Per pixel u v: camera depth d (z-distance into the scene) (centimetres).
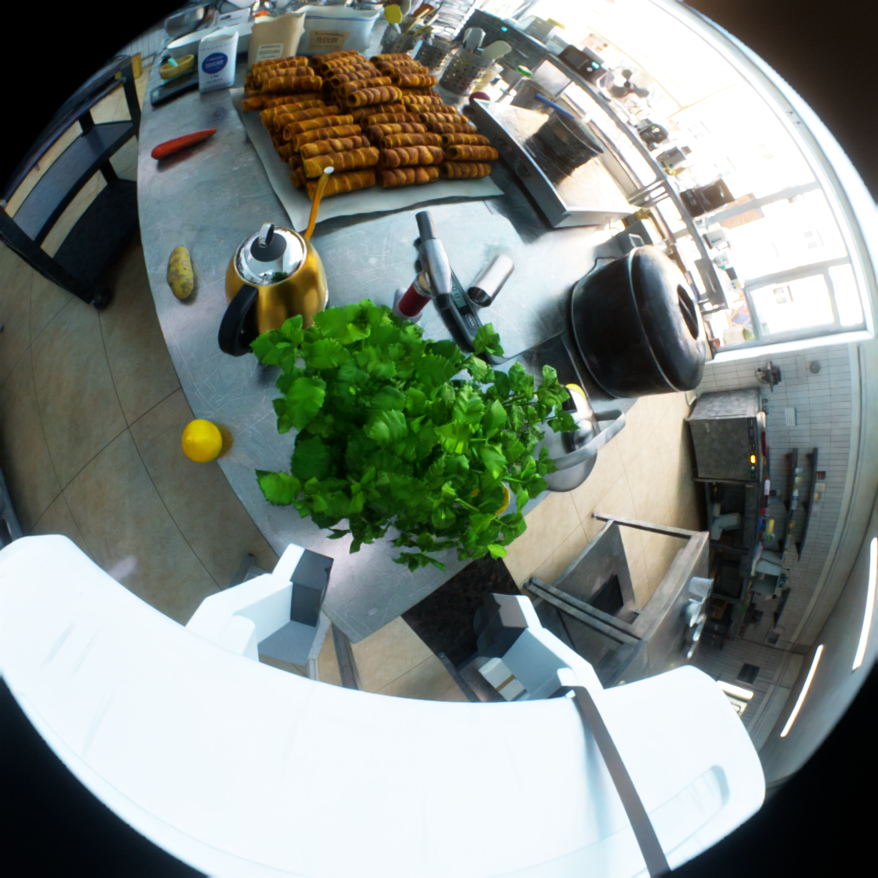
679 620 97.6
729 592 298.3
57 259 42.7
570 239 66.0
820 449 131.2
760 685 157.8
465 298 48.9
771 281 141.2
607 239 74.2
